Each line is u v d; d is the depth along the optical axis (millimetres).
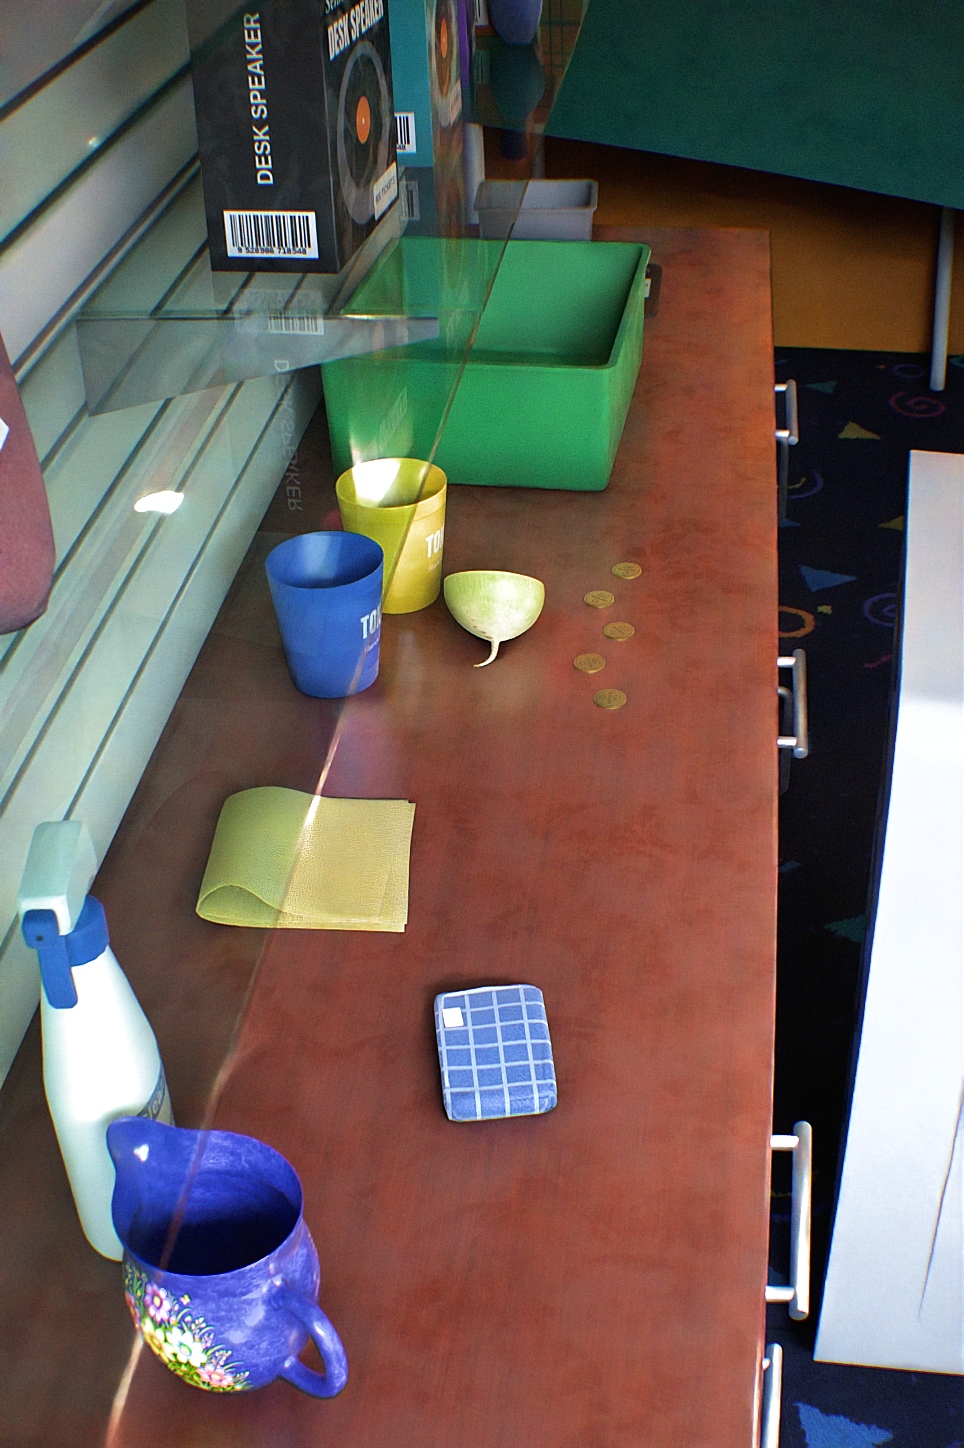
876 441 3836
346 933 1246
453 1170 1068
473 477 1759
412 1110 1110
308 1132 1098
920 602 1605
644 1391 931
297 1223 884
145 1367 956
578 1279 996
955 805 1496
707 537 1667
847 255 4009
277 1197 948
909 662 1528
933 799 1498
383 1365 954
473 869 1296
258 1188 953
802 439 3853
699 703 1450
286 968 1220
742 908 1248
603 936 1232
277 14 1128
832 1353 1922
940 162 2844
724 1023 1157
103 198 1239
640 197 4007
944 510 1742
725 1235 1016
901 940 1586
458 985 1199
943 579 1636
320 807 1341
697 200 3991
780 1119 2295
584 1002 1180
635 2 2773
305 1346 933
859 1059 1674
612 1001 1180
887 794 1603
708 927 1234
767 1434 1282
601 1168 1064
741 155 2892
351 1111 1111
